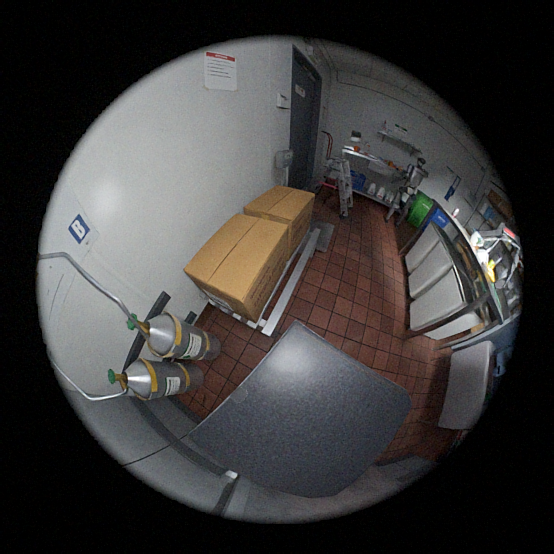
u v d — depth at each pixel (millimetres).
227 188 647
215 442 184
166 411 388
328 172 1577
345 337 908
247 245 529
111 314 251
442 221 1322
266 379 318
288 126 735
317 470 124
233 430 221
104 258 198
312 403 277
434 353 697
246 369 794
